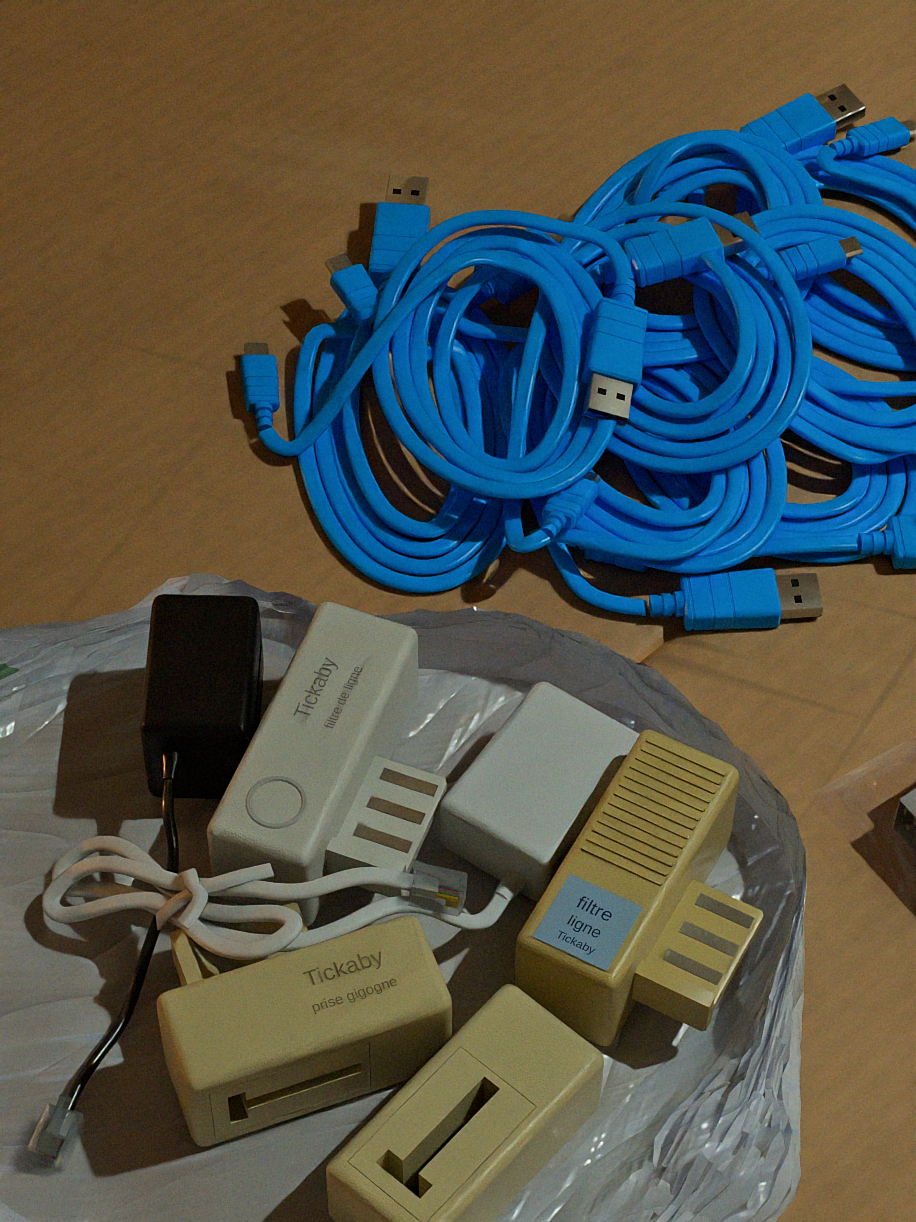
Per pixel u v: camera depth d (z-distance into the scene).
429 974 0.741
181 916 0.754
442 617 0.821
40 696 0.827
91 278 0.916
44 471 0.874
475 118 0.955
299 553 0.858
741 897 0.794
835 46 0.974
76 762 0.816
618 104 0.959
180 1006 0.736
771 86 0.964
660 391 0.880
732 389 0.859
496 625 0.822
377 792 0.788
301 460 0.873
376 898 0.793
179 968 0.759
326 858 0.777
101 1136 0.754
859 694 0.831
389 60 0.970
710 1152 0.734
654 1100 0.759
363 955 0.744
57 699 0.827
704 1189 0.733
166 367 0.896
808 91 0.963
